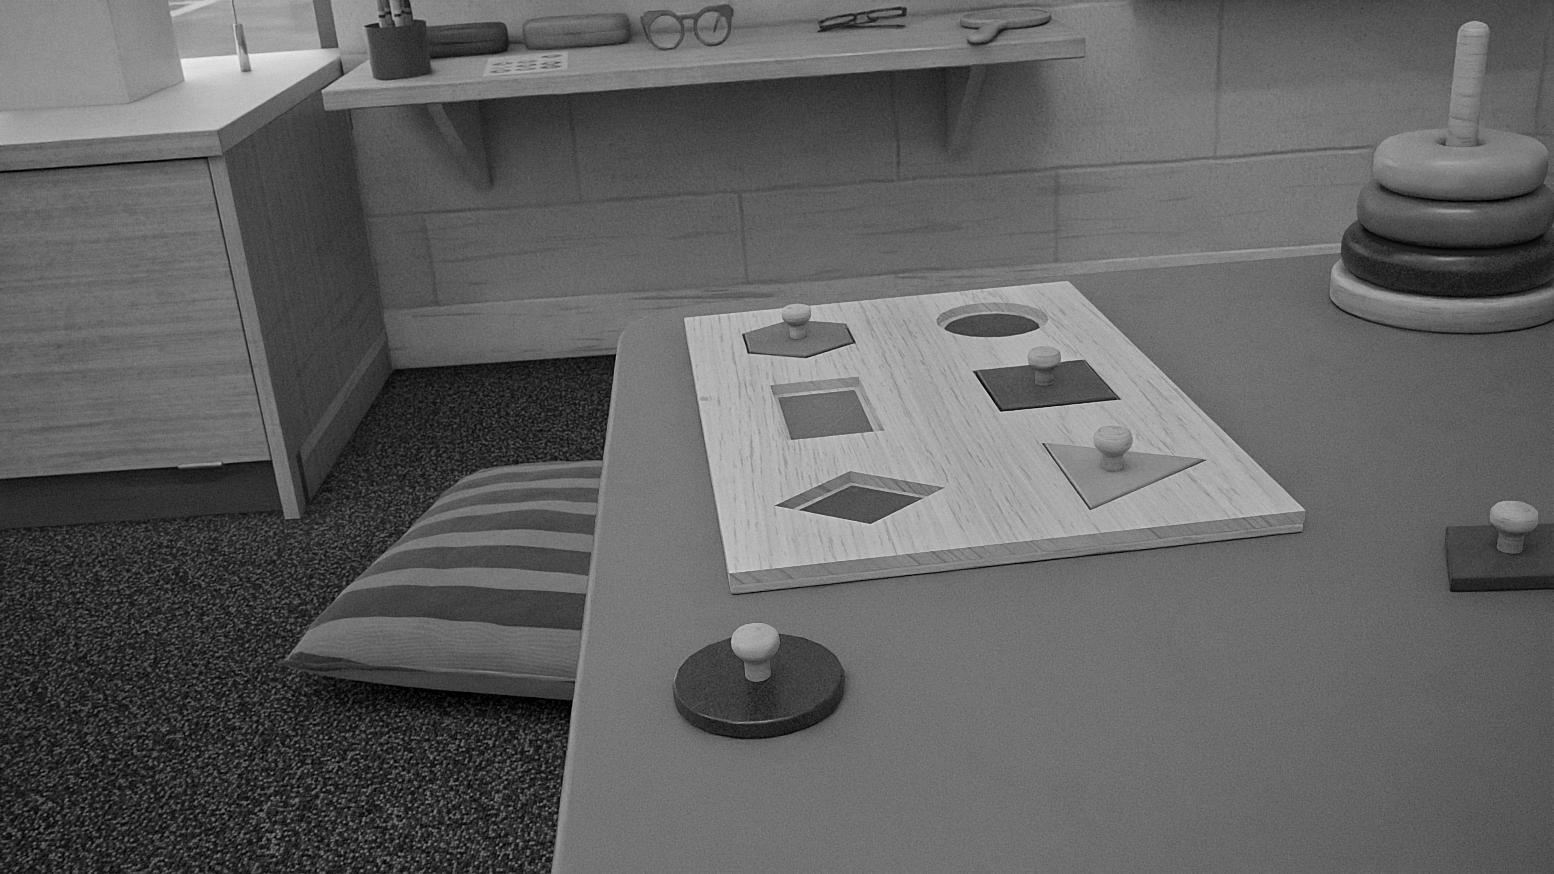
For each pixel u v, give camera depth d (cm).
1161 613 50.3
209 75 195.1
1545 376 67.3
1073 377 68.3
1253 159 212.7
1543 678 45.2
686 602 53.2
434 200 212.5
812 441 63.6
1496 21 206.0
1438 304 72.8
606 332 219.6
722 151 210.7
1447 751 42.2
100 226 160.8
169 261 162.4
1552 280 74.6
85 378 167.4
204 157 158.8
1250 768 42.1
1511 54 207.8
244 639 148.5
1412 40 206.8
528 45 196.9
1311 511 56.5
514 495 147.9
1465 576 50.1
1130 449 60.7
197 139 156.7
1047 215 215.2
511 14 202.9
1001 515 55.9
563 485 148.9
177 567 164.5
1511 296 72.8
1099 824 40.2
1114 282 84.3
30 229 160.7
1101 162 212.4
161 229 161.0
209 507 176.6
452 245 215.1
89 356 166.4
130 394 168.2
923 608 51.6
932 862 39.2
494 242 215.1
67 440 170.2
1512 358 69.6
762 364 72.9
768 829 41.0
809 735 45.0
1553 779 40.7
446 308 217.7
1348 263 76.8
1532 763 41.4
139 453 171.0
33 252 161.7
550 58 188.5
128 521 176.8
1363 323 75.4
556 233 214.7
